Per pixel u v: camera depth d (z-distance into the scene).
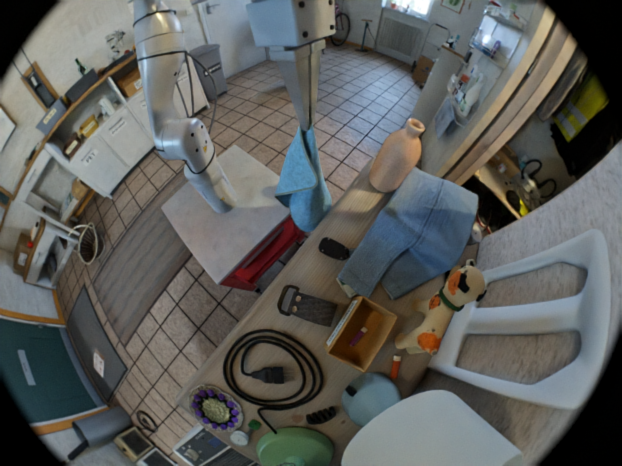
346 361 0.256
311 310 0.285
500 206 0.978
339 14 1.768
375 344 0.274
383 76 1.922
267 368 0.283
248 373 0.280
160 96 0.244
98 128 0.804
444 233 0.309
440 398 0.115
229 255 0.537
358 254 0.351
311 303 0.290
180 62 0.217
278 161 1.304
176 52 0.191
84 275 0.965
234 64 1.778
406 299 0.336
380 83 1.823
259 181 0.630
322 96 1.638
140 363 0.778
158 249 1.061
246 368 0.291
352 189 0.428
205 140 0.357
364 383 0.250
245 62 1.869
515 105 0.372
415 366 0.283
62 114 0.453
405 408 0.120
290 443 0.208
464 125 0.709
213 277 0.513
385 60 2.225
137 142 1.186
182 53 0.205
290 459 0.183
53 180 0.757
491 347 0.180
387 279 0.345
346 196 0.422
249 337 0.314
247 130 1.441
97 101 0.808
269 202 0.600
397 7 1.444
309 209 0.362
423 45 1.692
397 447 0.079
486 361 0.170
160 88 0.229
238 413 0.249
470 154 0.754
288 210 0.589
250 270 0.811
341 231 0.390
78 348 0.710
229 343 0.308
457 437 0.056
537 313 0.115
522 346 0.120
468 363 0.205
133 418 0.583
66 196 0.965
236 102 1.623
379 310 0.302
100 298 0.907
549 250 0.134
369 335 0.311
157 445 0.517
